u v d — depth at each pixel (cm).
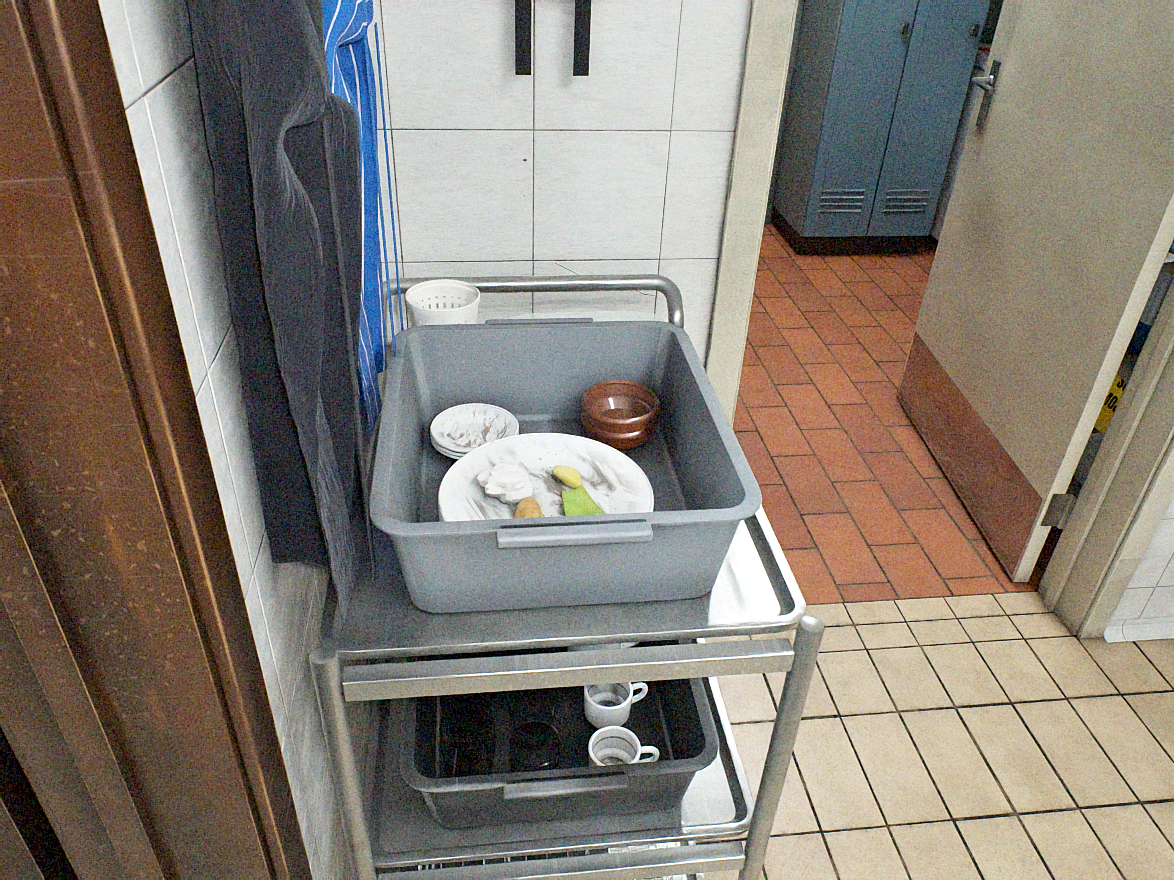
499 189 132.9
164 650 62.9
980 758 177.8
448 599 85.2
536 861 102.6
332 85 83.9
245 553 75.8
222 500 69.6
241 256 68.8
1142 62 175.1
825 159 373.0
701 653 84.4
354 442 86.8
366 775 109.3
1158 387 178.3
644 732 117.2
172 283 59.9
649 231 139.4
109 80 46.9
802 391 298.3
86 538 56.7
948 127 371.6
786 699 88.9
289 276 61.7
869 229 393.3
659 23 122.6
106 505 55.5
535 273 141.1
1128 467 187.4
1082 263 193.8
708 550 84.8
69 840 73.4
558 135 129.5
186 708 66.4
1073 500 205.5
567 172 132.7
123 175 48.3
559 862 102.6
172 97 61.2
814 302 358.9
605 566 84.6
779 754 93.1
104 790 68.6
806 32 378.1
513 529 78.1
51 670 61.0
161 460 55.1
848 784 171.7
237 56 59.5
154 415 53.3
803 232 390.5
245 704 68.7
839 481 255.8
